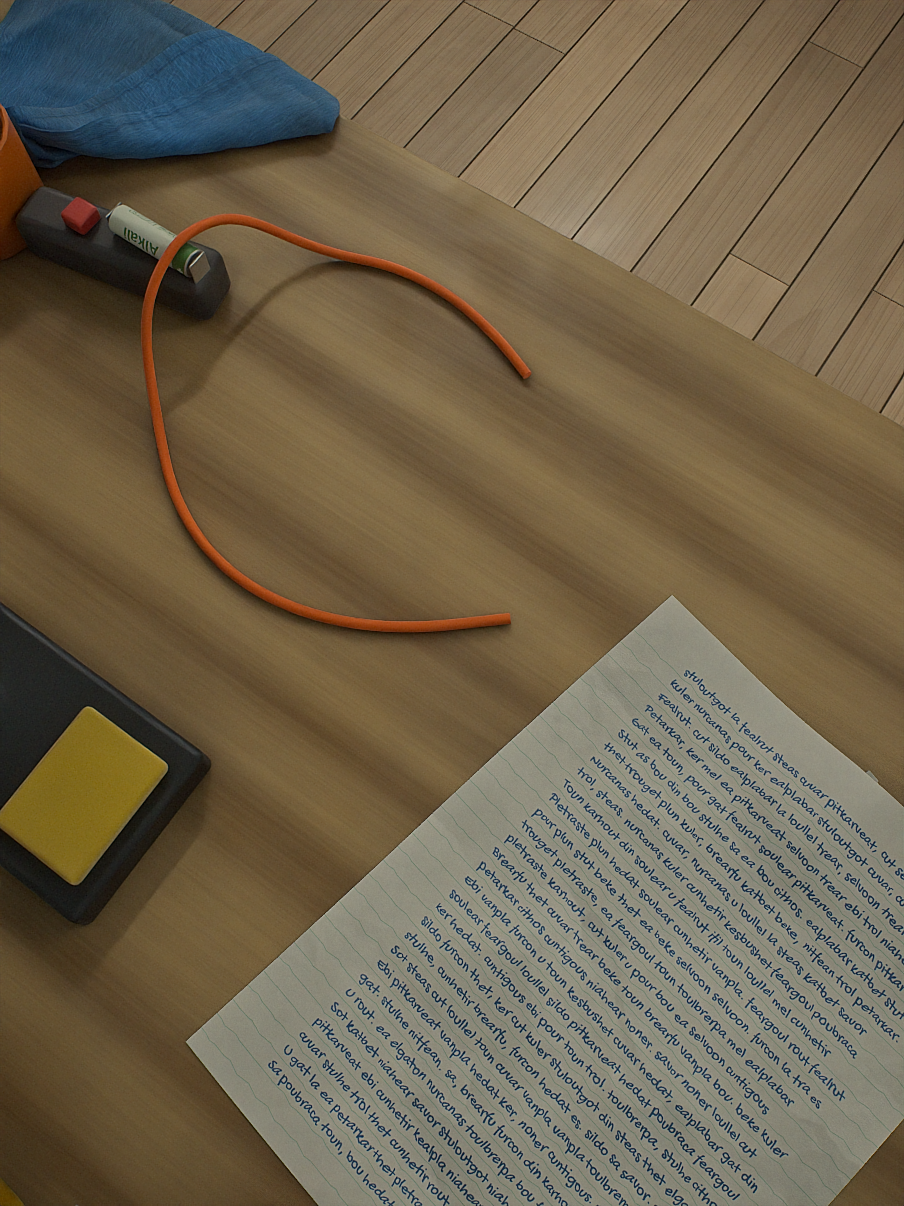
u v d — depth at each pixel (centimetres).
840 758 45.8
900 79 159.0
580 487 51.2
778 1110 42.1
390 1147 41.8
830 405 52.5
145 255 52.4
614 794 46.3
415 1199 41.2
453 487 51.3
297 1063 42.9
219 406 52.9
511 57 161.0
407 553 50.2
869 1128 41.8
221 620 49.2
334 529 50.7
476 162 154.4
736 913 44.5
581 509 50.8
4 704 45.4
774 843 44.7
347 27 163.5
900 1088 42.2
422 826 46.0
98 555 50.4
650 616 49.0
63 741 44.4
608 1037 43.1
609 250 149.0
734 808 45.7
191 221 56.7
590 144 155.2
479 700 47.8
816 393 52.7
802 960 43.9
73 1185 41.5
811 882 44.3
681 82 159.0
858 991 43.4
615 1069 42.7
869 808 44.7
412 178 57.4
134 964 44.3
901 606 49.0
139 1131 42.2
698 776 46.5
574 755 46.9
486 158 154.6
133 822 44.1
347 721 47.6
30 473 51.9
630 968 44.0
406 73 160.2
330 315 54.6
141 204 57.1
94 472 51.8
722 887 44.9
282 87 58.6
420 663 48.4
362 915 44.8
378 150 58.0
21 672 46.3
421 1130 42.0
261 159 58.0
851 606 49.0
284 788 46.7
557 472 51.5
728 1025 43.2
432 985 43.9
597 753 46.9
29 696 45.9
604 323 54.2
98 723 44.7
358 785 46.7
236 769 47.0
